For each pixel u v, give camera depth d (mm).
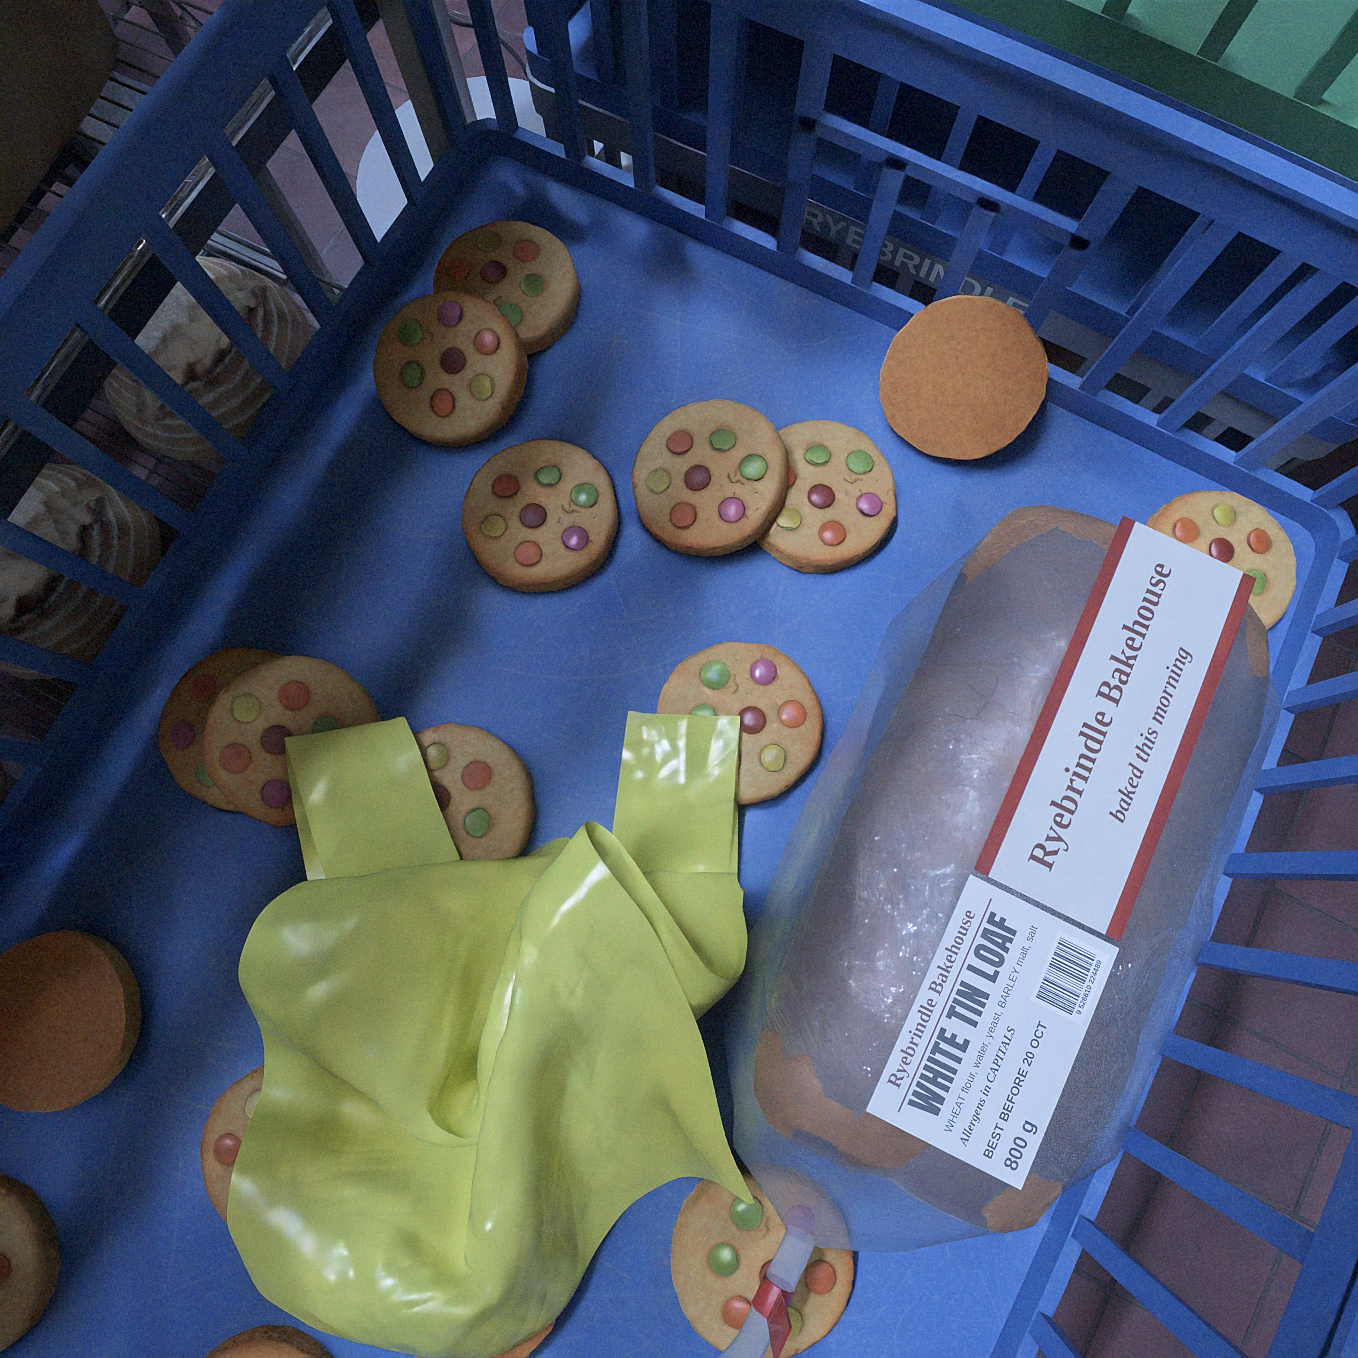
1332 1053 899
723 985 332
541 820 426
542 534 438
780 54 577
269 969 348
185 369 716
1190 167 312
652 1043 357
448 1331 319
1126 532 286
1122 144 318
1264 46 388
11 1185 385
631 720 420
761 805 427
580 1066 359
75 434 344
